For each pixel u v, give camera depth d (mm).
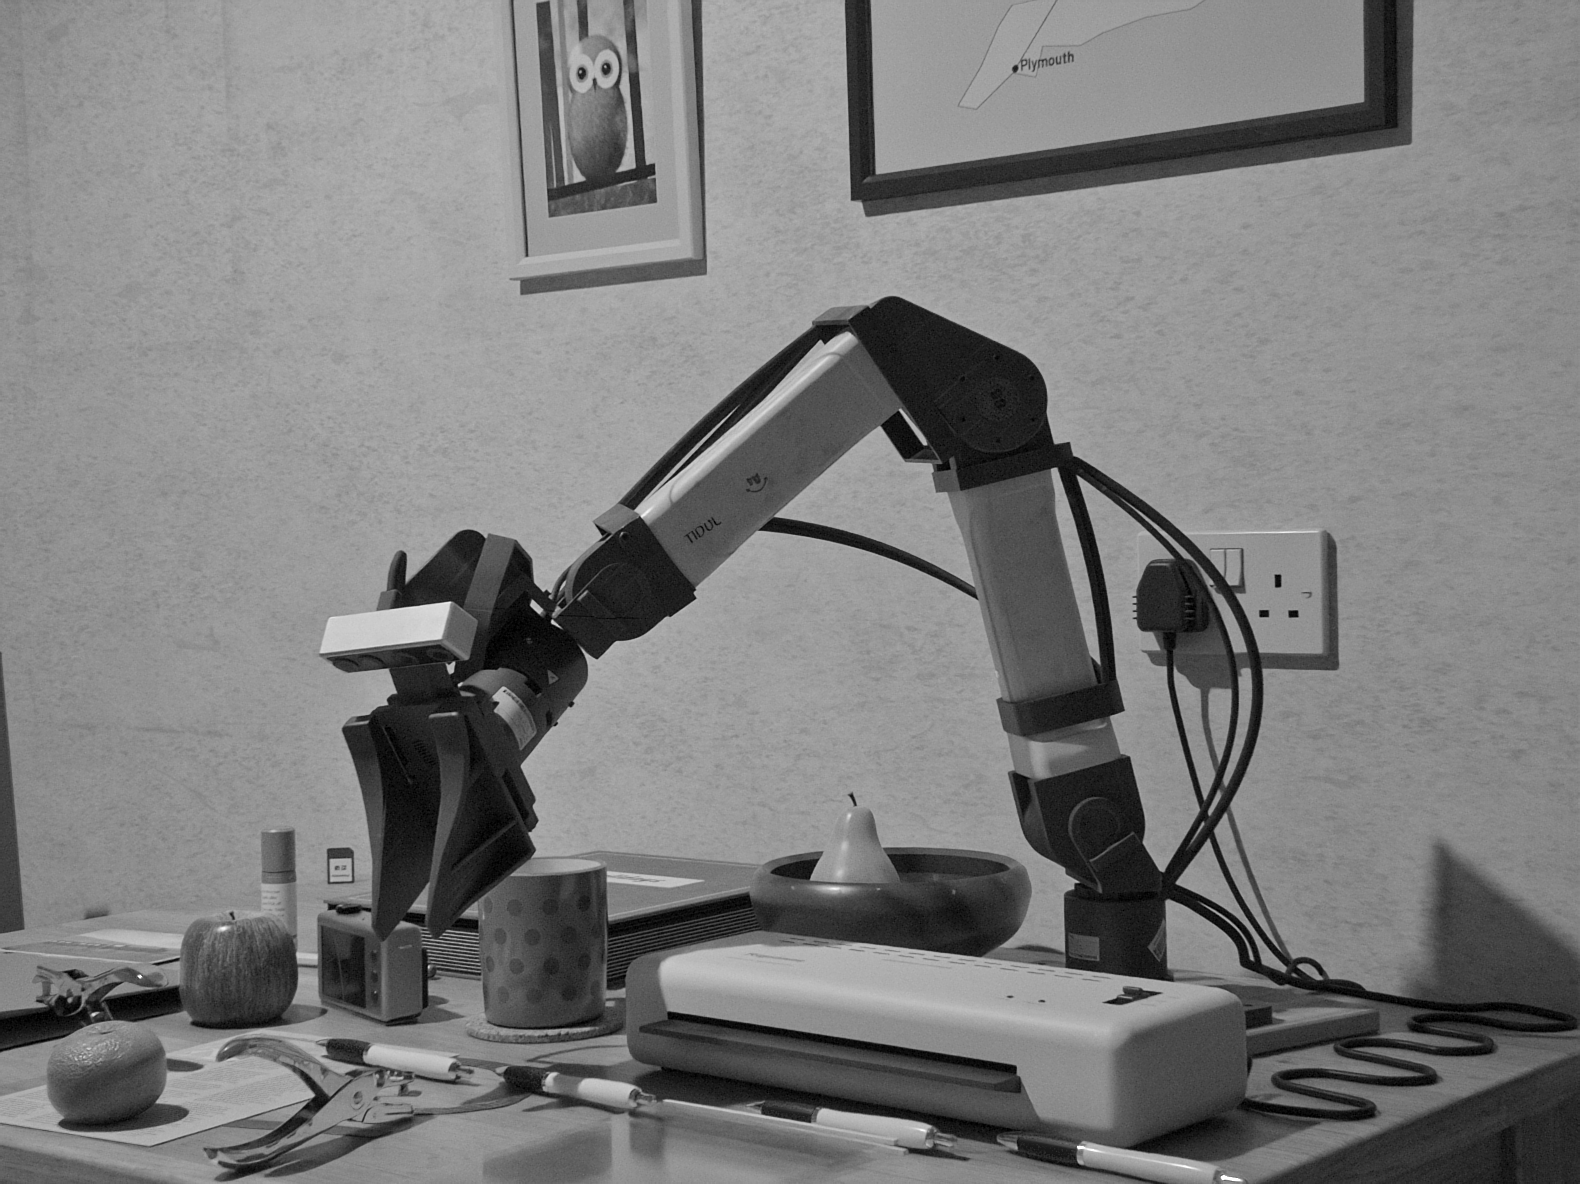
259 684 2430
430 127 2241
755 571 2005
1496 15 1586
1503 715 1595
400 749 1425
